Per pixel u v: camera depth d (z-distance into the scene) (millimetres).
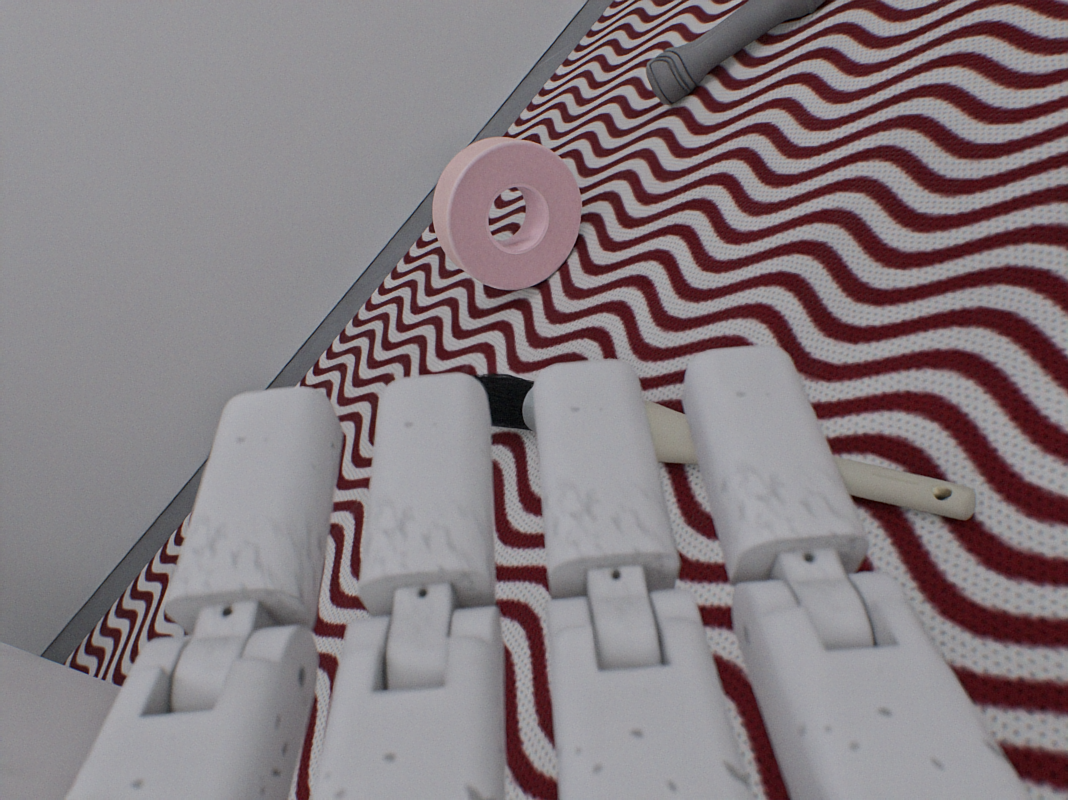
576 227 345
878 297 214
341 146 518
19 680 325
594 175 386
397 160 540
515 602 238
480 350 356
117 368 489
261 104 486
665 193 327
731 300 255
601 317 303
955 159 226
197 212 485
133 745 59
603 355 286
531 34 563
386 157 536
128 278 477
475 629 68
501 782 61
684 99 369
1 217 436
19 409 468
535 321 337
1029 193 201
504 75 562
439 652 67
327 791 55
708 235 287
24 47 419
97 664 440
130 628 440
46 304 459
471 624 69
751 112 319
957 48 255
